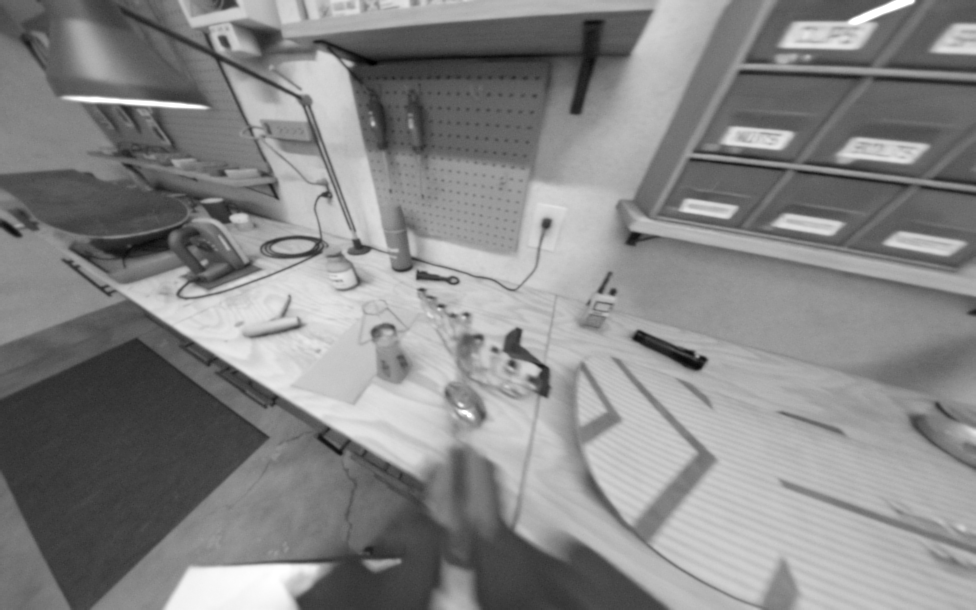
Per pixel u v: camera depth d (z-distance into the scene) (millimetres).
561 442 339
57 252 1224
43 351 1253
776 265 437
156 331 1492
